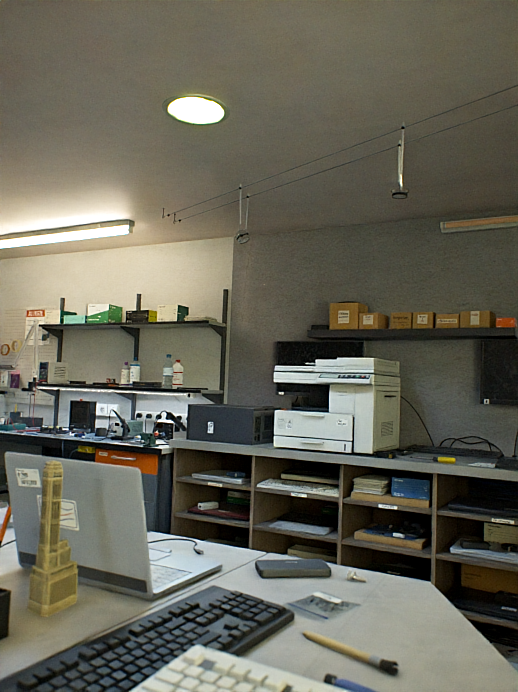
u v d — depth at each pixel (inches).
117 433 154.03
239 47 67.61
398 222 133.43
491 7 59.02
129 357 166.88
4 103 83.57
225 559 48.72
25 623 34.56
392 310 132.69
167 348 160.94
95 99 81.39
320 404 131.33
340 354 133.58
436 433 126.42
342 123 85.95
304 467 135.87
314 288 141.91
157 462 131.53
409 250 131.83
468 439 123.33
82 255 177.97
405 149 94.34
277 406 144.35
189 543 53.21
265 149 96.39
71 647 31.89
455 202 119.56
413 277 131.00
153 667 27.92
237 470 143.96
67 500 40.79
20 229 154.22
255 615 35.01
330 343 134.88
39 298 185.27
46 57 71.21
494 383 118.07
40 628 33.94
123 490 38.23
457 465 101.68
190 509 129.48
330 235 140.92
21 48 69.46
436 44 65.62
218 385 152.59
